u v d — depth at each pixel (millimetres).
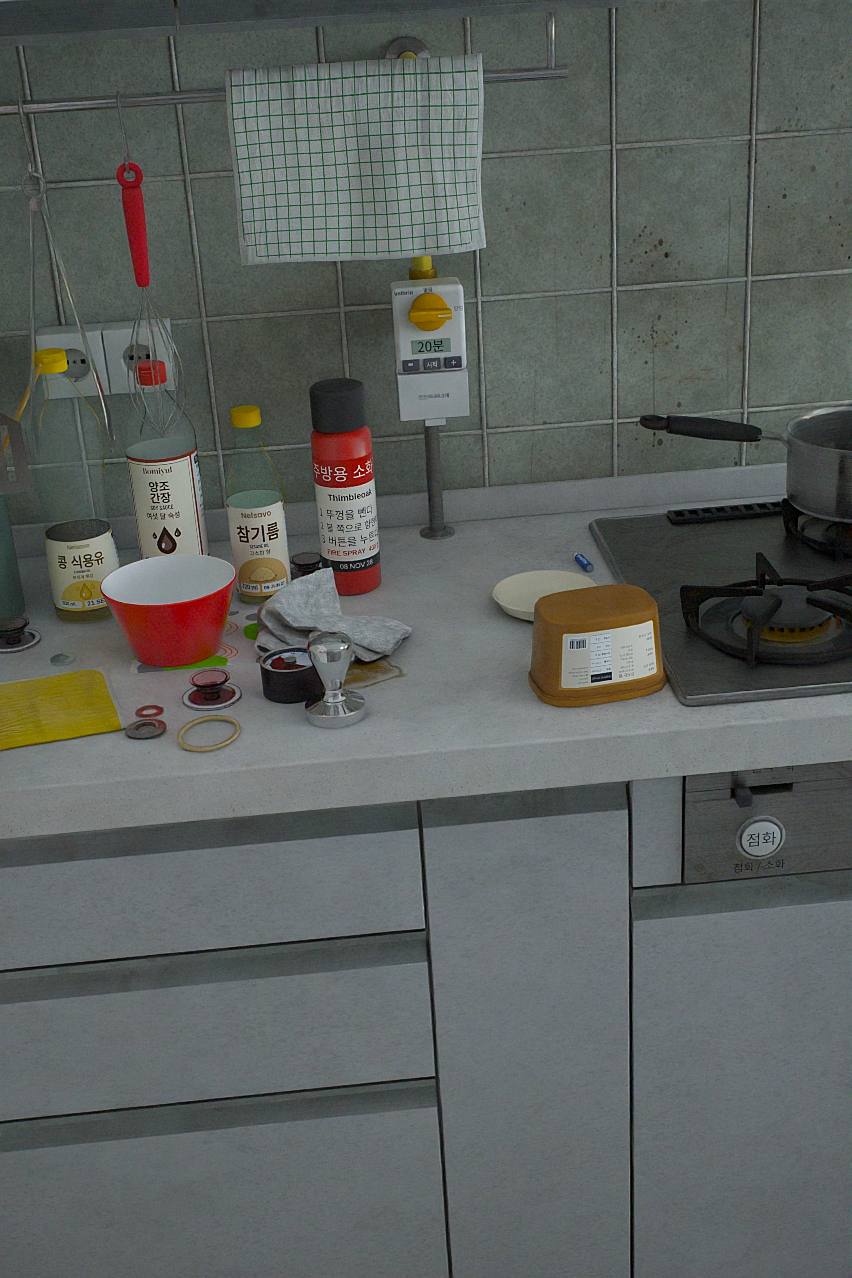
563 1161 1671
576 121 1796
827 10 1771
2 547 1708
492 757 1440
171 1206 1650
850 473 1716
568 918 1545
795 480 1778
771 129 1819
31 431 1580
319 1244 1689
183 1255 1679
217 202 1798
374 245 1532
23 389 1867
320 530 1758
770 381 1943
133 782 1419
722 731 1450
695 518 1899
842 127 1826
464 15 1421
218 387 1886
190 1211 1655
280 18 1424
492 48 1756
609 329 1899
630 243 1858
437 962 1553
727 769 1467
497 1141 1652
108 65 1729
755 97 1801
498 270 1858
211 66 1738
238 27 1409
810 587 1597
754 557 1789
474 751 1436
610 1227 1716
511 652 1614
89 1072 1570
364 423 1710
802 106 1811
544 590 1741
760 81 1796
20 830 1429
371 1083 1610
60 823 1429
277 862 1490
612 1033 1607
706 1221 1724
